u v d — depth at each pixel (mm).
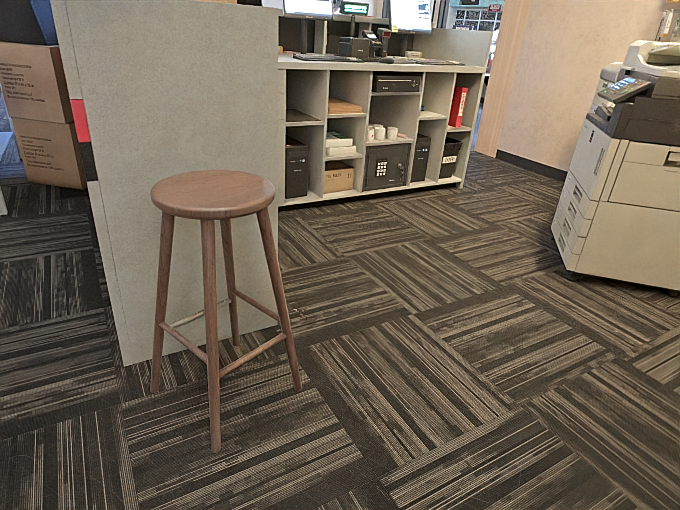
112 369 1591
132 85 1245
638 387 1689
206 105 1366
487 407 1547
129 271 1468
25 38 2741
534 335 1943
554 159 4154
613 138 2081
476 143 4950
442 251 2631
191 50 1281
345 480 1263
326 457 1326
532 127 4296
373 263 2439
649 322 2095
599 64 3658
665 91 1935
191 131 1377
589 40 3694
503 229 2995
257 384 1573
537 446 1413
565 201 2663
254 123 1466
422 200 3404
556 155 4130
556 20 3907
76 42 1142
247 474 1259
